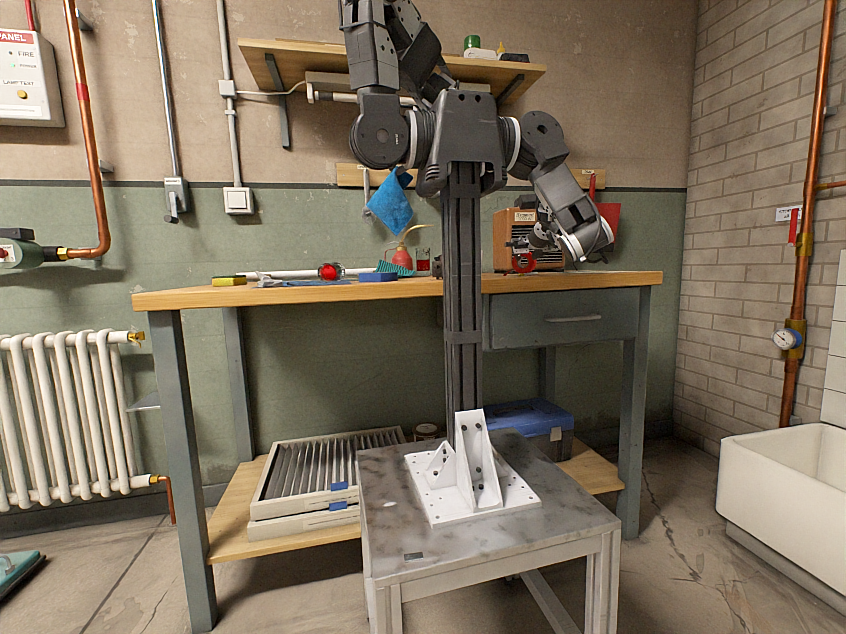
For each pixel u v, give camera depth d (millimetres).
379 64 589
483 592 1046
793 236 1266
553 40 1531
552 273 1220
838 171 1225
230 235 1367
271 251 1404
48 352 1292
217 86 1297
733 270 1575
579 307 1053
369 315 1515
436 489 744
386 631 561
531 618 964
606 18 1567
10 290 1245
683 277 1810
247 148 1342
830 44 1186
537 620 959
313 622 974
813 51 1269
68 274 1274
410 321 1556
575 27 1544
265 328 1435
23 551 1263
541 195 708
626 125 1651
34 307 1266
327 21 1344
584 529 633
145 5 1223
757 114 1449
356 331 1513
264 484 1122
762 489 1080
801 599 992
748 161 1491
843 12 1189
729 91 1546
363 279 1005
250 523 1008
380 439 1424
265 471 1183
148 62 1245
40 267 1255
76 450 1237
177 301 820
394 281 1003
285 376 1475
